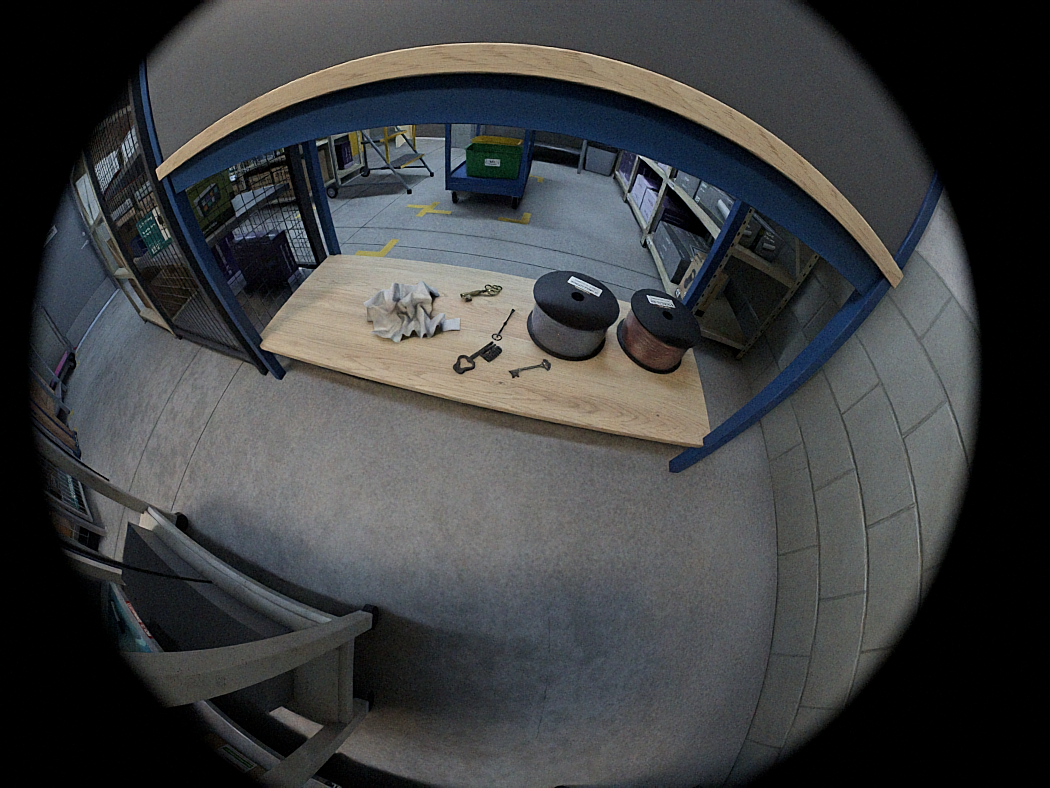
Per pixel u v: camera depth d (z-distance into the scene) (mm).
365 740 249
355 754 199
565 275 819
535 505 741
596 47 138
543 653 494
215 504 567
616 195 2327
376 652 448
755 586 549
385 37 139
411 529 669
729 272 1315
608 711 365
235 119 175
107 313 995
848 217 137
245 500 610
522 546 671
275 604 330
